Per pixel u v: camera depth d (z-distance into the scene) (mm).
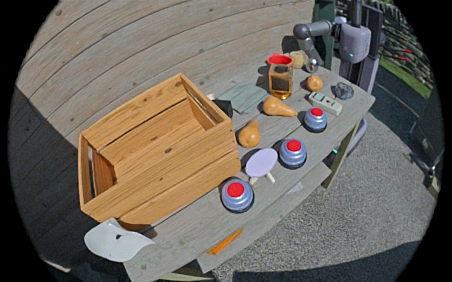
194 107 649
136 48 585
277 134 639
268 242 1131
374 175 1234
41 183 571
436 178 900
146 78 678
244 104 741
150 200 452
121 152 652
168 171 417
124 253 431
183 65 738
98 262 1128
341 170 1341
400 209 983
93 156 545
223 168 520
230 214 496
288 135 629
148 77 681
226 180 564
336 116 644
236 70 906
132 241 448
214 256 932
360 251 918
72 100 531
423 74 1702
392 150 1318
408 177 1111
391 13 1676
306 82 740
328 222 1121
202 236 468
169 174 425
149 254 447
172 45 658
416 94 1689
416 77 1874
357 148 1426
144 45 596
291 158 520
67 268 936
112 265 1116
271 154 525
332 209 1171
